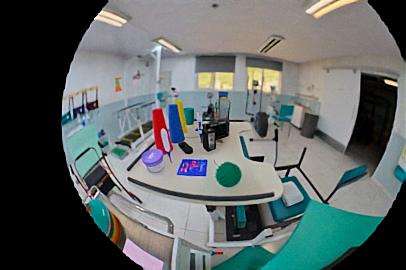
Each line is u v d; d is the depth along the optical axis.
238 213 0.520
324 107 2.526
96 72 0.708
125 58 1.612
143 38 1.273
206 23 1.400
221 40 2.280
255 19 1.276
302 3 0.604
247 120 4.132
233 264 0.289
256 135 2.891
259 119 2.569
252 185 0.256
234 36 2.043
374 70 0.712
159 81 2.057
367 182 0.720
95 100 0.860
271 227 0.383
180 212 0.788
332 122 2.220
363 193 0.587
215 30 1.718
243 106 4.057
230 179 0.221
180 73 3.436
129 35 0.880
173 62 3.260
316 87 2.833
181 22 1.204
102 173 0.363
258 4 0.860
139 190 0.844
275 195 0.220
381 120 1.749
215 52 3.312
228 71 3.596
